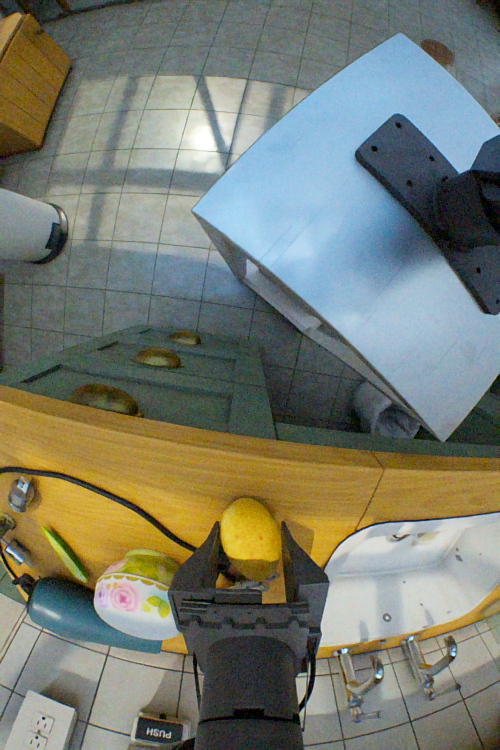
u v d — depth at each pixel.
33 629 0.310
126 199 0.888
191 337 0.726
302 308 0.878
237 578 0.271
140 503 0.248
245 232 0.193
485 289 0.195
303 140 0.170
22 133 0.618
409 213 0.187
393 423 1.028
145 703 0.256
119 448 0.229
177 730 0.188
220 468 0.236
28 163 0.789
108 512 0.253
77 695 0.226
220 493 0.244
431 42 0.592
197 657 0.130
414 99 0.151
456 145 0.164
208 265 0.979
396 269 0.202
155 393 0.393
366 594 0.459
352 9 0.559
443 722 0.199
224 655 0.113
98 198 0.878
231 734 0.062
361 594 0.459
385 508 0.257
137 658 0.340
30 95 0.537
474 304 0.209
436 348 0.222
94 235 0.923
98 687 0.257
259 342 1.067
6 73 0.371
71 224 0.901
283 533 0.207
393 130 0.157
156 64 0.687
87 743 0.147
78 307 1.005
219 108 0.783
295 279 0.204
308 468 0.237
